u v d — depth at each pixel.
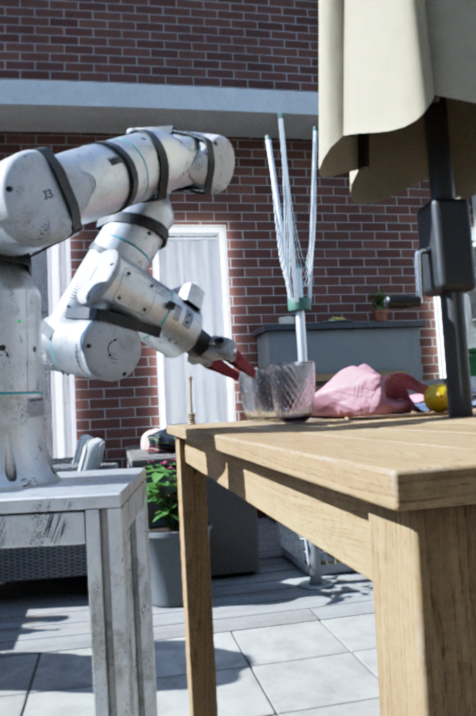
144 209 1.083
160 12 4.500
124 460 4.188
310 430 0.795
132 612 0.945
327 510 0.491
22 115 4.002
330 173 1.067
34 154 0.779
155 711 0.939
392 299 0.971
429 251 0.997
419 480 0.299
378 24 0.907
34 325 0.839
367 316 4.611
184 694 1.684
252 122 4.305
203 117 4.191
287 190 2.689
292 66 4.665
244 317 4.430
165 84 4.461
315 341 4.180
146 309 0.975
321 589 2.587
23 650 2.058
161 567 2.440
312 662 1.855
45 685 1.777
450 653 0.316
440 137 1.004
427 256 1.008
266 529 3.931
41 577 2.557
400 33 0.867
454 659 0.316
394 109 0.868
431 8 0.888
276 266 4.507
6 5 4.286
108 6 4.428
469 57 0.866
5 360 0.799
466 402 0.972
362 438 0.572
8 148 4.209
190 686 1.403
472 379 2.152
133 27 4.451
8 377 0.799
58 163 0.804
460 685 0.316
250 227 4.494
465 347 0.981
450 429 0.627
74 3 4.381
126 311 0.966
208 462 1.097
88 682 1.788
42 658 1.983
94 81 4.363
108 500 0.695
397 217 4.726
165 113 4.102
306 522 0.546
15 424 0.799
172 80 4.474
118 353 0.952
